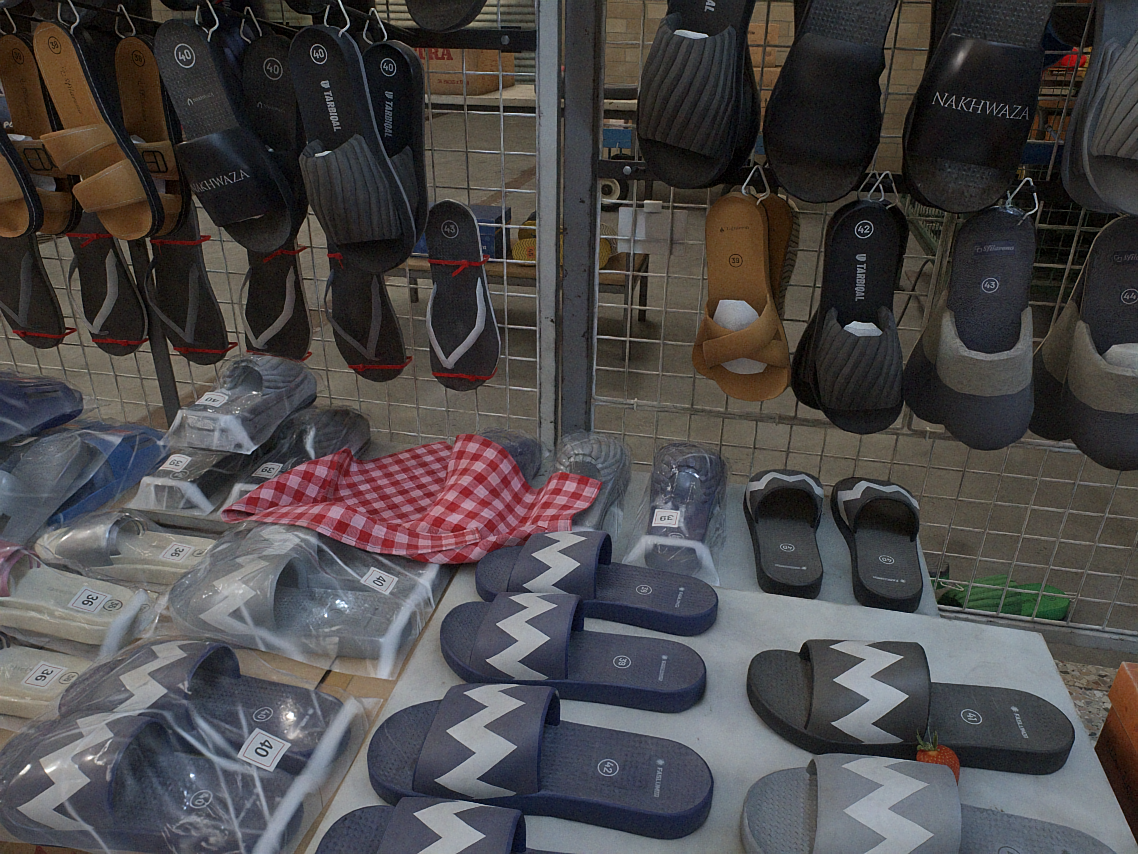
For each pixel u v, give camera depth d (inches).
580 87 42.32
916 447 83.40
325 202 36.30
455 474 42.88
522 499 43.47
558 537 35.89
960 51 30.56
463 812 23.23
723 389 42.83
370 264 39.21
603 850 25.37
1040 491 76.01
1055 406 41.48
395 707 30.43
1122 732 30.10
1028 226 36.09
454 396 92.86
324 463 43.24
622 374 99.10
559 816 26.26
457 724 26.48
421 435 54.29
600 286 99.46
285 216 40.02
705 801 25.72
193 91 38.08
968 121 31.49
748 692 30.57
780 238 41.76
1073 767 28.41
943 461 80.86
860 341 36.81
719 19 33.97
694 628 33.89
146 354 102.74
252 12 42.97
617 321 115.94
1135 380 35.18
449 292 48.14
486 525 40.21
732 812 26.64
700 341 44.68
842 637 34.18
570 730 28.41
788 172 36.24
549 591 34.47
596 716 30.17
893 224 36.68
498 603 32.35
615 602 34.46
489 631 31.04
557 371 50.29
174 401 56.66
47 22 37.81
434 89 93.74
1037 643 34.06
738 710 30.53
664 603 34.59
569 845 25.50
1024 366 36.79
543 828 26.02
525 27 360.03
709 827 26.13
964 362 37.08
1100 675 54.87
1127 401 36.09
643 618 34.26
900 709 27.72
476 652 30.83
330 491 44.96
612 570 36.73
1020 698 29.88
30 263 53.01
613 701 30.52
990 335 38.63
